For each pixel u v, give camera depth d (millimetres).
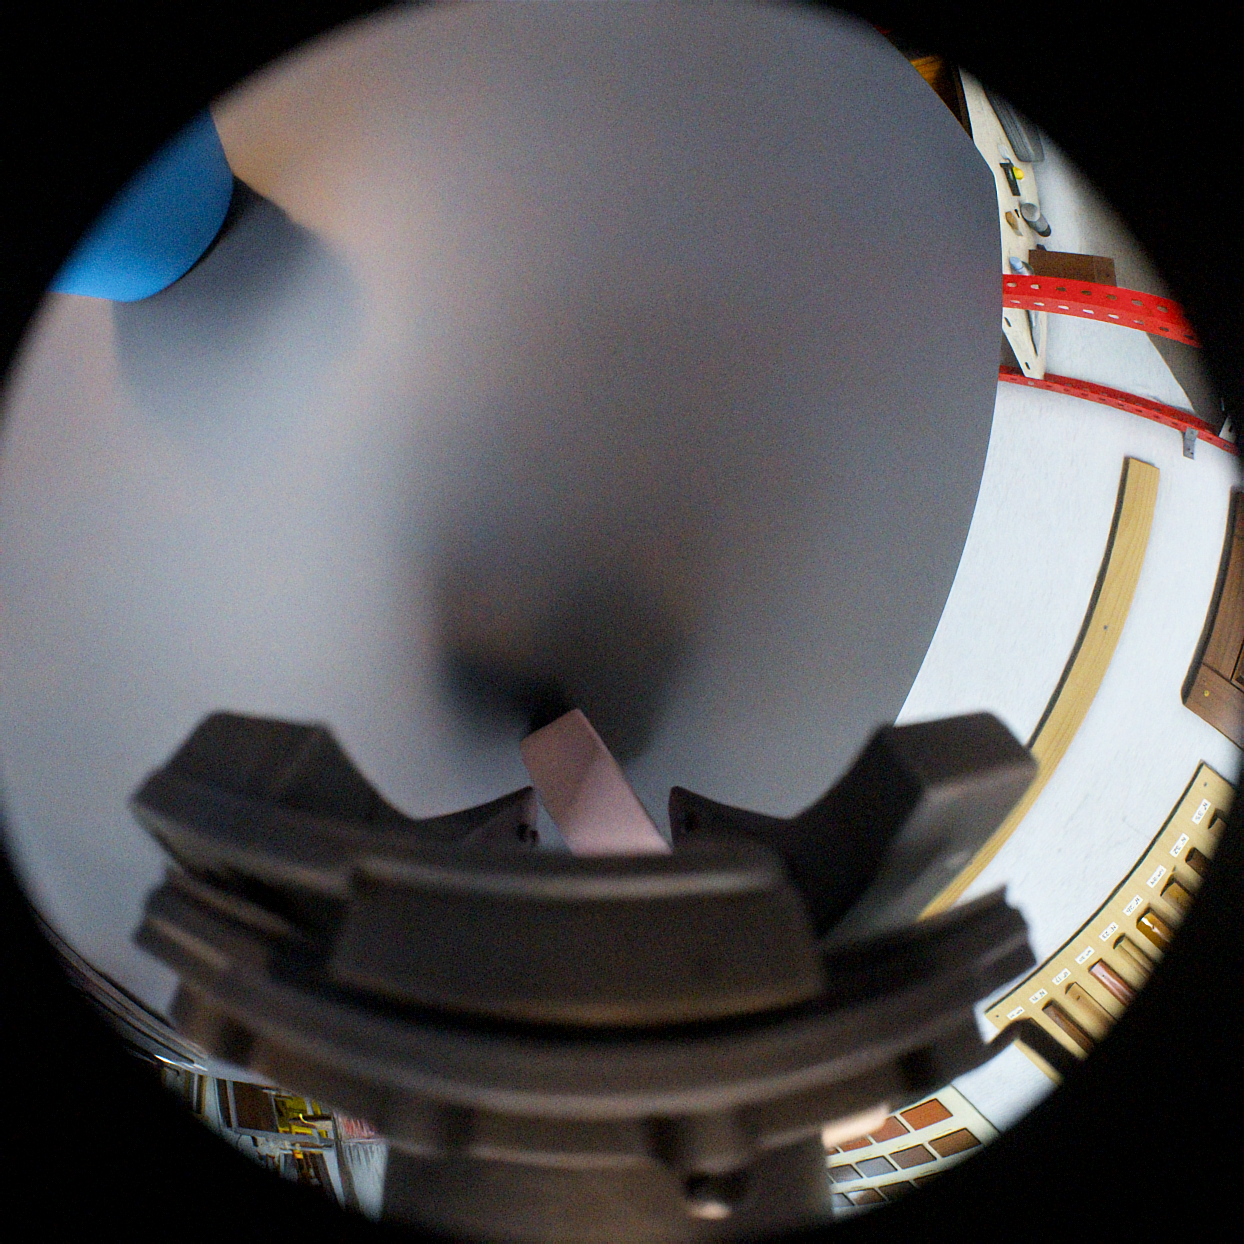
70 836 77
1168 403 223
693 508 158
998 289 195
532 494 131
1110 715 375
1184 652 249
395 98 53
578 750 129
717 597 180
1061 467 460
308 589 111
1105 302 174
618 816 117
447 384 107
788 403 156
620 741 190
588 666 166
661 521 154
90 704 79
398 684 136
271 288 71
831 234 129
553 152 83
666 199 102
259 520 97
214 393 76
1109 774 356
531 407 119
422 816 162
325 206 66
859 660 260
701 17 55
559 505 136
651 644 175
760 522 174
